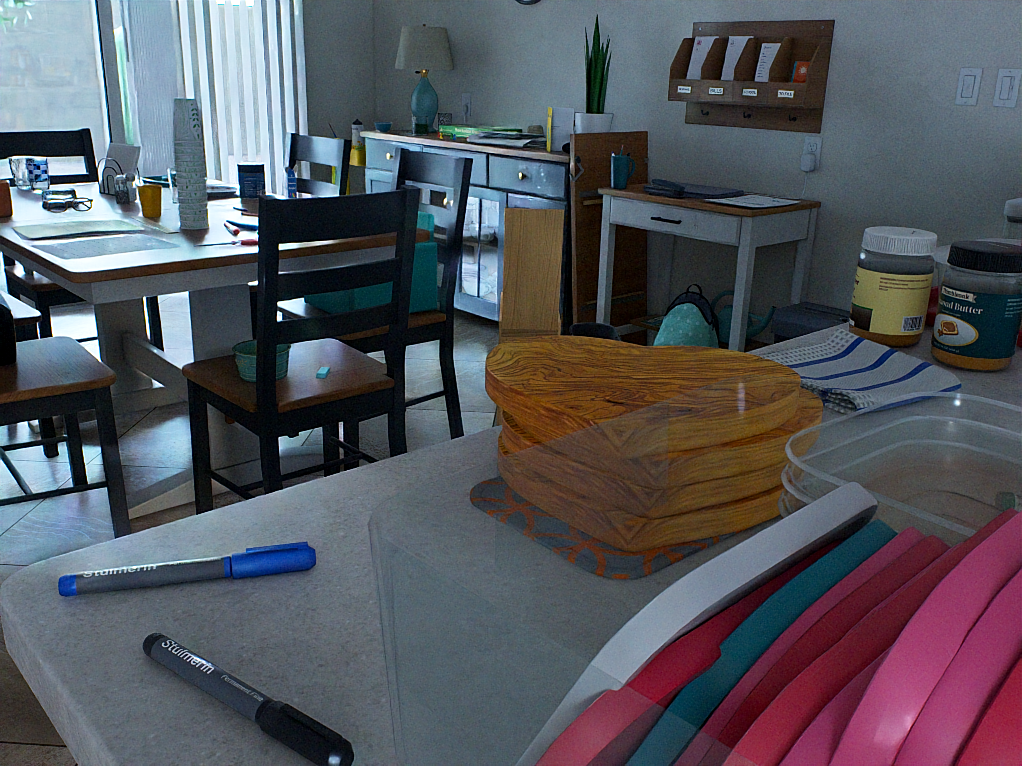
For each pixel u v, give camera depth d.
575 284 3.875
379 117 5.483
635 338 4.179
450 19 4.844
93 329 4.310
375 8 5.307
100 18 4.415
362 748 0.407
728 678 0.290
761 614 0.295
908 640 0.206
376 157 4.788
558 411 0.580
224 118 4.805
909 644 0.205
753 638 0.291
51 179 3.517
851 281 3.453
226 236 2.415
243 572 0.533
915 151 3.185
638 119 4.050
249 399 2.140
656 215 3.517
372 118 5.501
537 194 3.958
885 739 0.201
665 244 3.996
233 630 0.489
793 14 3.420
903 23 3.132
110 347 3.180
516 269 2.945
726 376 0.646
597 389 0.613
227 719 0.423
